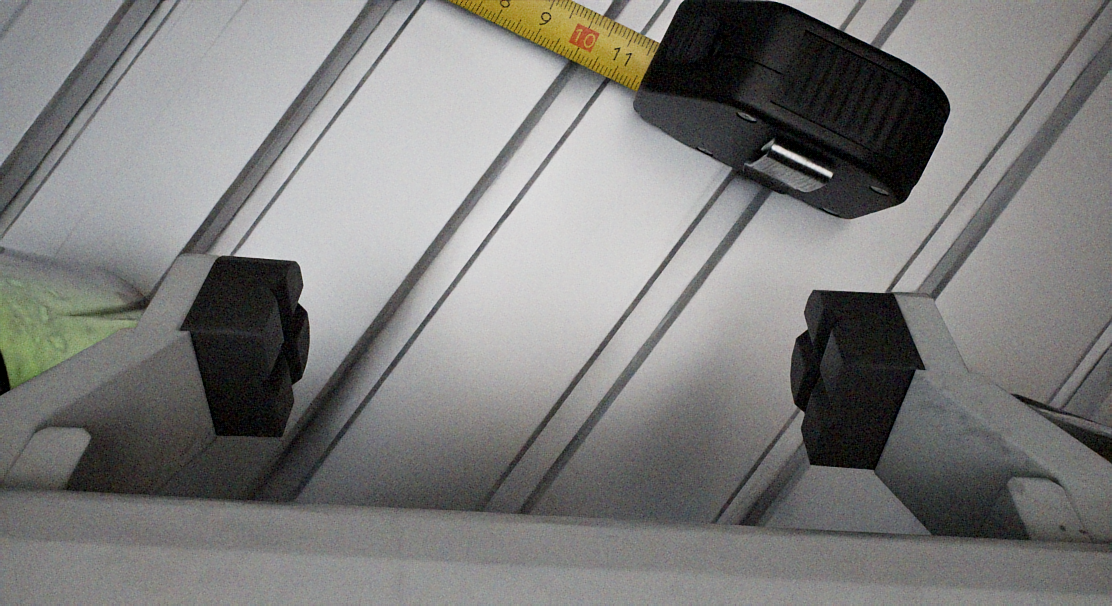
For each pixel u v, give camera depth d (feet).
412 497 0.741
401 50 0.739
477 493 0.741
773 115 0.573
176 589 0.230
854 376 0.357
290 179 0.741
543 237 0.740
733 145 0.667
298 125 0.770
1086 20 0.738
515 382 0.740
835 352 0.365
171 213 0.740
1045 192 0.738
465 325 0.740
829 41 0.573
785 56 0.572
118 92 0.740
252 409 0.378
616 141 0.739
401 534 0.248
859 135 0.572
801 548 0.251
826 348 0.376
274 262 0.388
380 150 0.740
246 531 0.246
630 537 0.251
